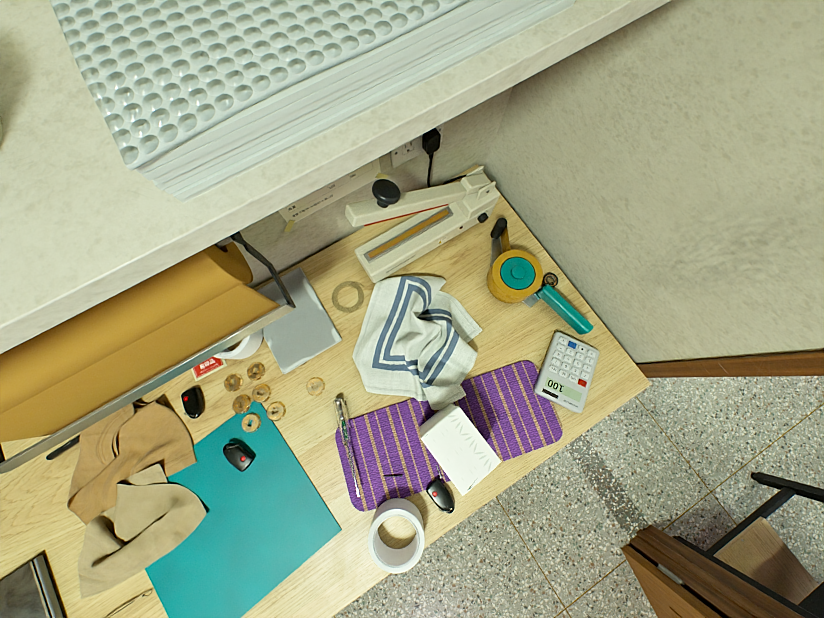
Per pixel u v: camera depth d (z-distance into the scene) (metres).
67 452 0.567
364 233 0.669
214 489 0.550
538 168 0.613
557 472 1.382
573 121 0.492
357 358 0.594
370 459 0.560
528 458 0.563
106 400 0.396
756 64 0.296
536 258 0.655
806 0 0.256
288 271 0.649
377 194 0.421
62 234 0.164
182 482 0.553
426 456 0.561
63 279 0.158
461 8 0.162
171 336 0.351
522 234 0.668
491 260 0.650
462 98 0.192
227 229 0.177
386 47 0.156
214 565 0.523
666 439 1.415
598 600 1.271
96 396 0.374
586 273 0.655
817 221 0.316
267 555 0.526
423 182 0.669
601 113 0.446
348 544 0.532
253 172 0.173
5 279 0.158
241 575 0.520
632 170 0.451
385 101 0.184
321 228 0.607
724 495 1.362
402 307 0.629
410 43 0.160
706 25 0.311
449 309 0.606
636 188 0.460
